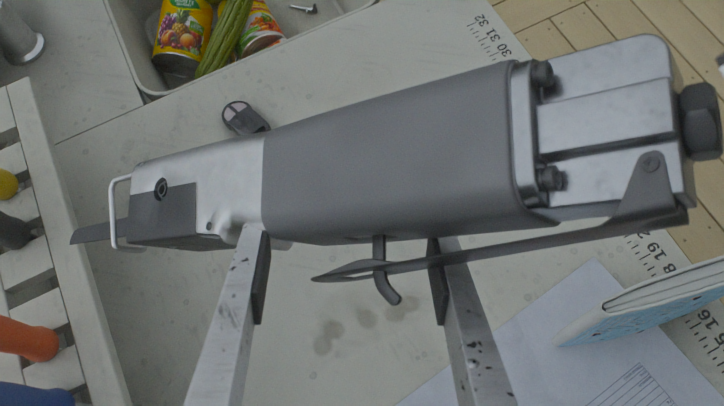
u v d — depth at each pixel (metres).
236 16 0.769
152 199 0.218
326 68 0.650
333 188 0.159
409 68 0.642
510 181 0.127
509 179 0.127
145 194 0.222
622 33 1.726
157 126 0.635
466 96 0.137
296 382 0.515
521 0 1.803
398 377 0.510
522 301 0.529
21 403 0.339
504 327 0.520
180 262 0.568
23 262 0.443
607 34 1.729
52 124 0.646
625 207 0.119
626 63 0.124
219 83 0.652
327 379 0.514
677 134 0.114
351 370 0.515
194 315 0.546
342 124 0.161
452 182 0.136
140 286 0.561
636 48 0.123
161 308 0.551
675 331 0.509
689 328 0.509
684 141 0.119
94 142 0.632
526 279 0.537
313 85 0.642
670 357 0.500
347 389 0.509
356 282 0.548
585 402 0.490
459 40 0.653
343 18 0.678
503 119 0.130
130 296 0.558
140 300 0.556
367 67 0.647
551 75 0.132
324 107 0.629
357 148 0.156
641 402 0.487
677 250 0.538
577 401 0.491
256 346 0.530
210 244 0.223
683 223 0.128
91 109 0.651
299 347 0.527
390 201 0.147
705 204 1.492
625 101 0.118
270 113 0.631
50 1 0.723
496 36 0.651
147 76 0.727
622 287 0.527
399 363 0.515
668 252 0.538
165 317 0.547
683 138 0.119
